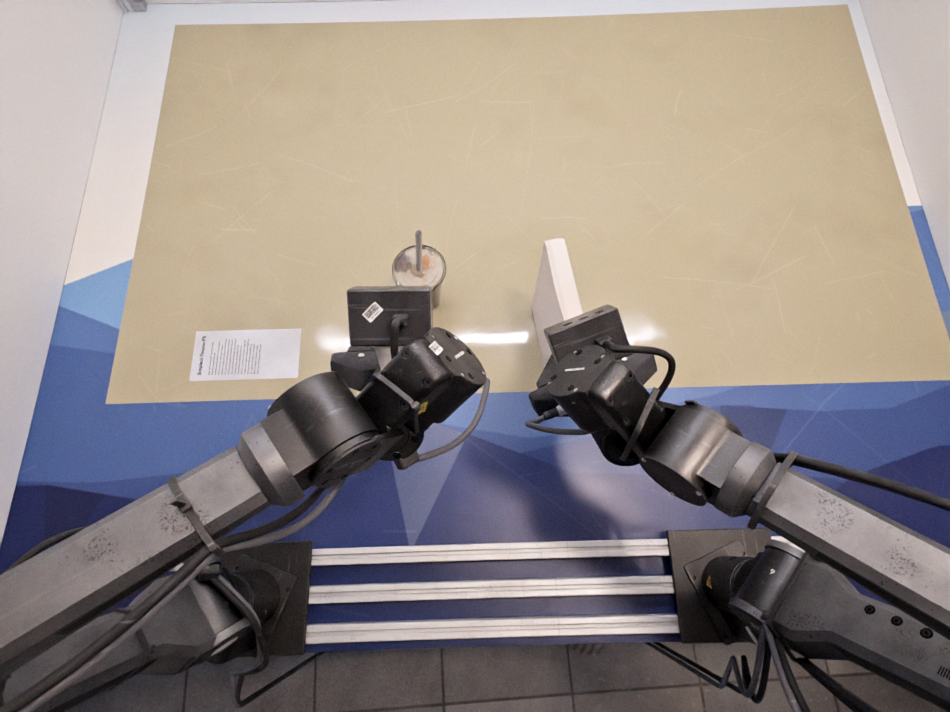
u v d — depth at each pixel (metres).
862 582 0.344
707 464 0.390
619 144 0.907
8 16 0.759
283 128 0.922
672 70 0.953
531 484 0.737
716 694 1.309
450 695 1.312
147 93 0.946
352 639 0.662
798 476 0.374
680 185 0.881
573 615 0.684
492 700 1.308
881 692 1.309
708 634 0.655
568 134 0.914
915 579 0.323
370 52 0.971
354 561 0.689
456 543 0.714
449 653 1.339
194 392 0.780
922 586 0.320
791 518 0.361
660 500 0.729
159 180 0.891
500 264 0.840
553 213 0.867
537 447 0.752
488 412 0.768
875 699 1.305
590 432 0.485
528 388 0.778
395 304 0.436
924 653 0.416
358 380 0.499
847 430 0.756
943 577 0.319
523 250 0.847
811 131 0.910
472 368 0.414
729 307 0.814
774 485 0.365
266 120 0.927
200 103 0.938
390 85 0.948
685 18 0.989
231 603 0.547
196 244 0.854
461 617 0.687
